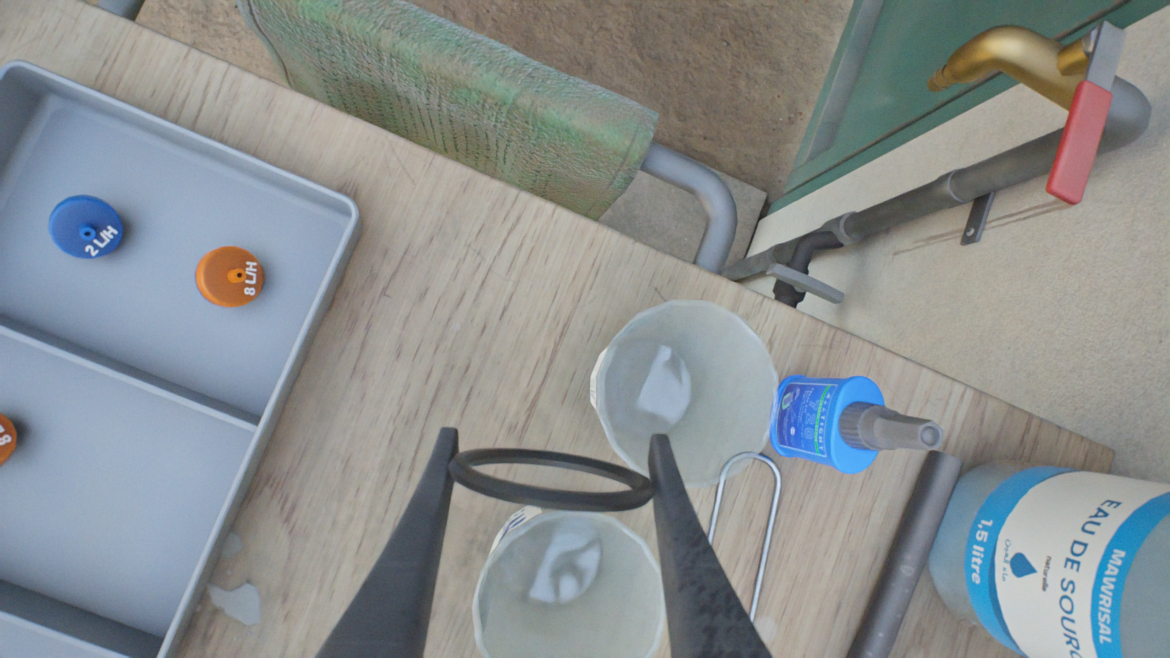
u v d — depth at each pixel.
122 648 0.275
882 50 1.123
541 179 0.441
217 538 0.280
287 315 0.312
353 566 0.312
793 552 0.343
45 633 0.268
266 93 0.319
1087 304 0.462
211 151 0.297
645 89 1.228
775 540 0.342
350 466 0.315
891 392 0.356
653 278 0.341
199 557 0.300
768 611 0.339
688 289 0.343
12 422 0.292
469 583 0.319
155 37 0.313
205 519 0.301
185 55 0.315
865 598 0.347
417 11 0.384
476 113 0.394
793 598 0.342
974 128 0.682
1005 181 0.547
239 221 0.311
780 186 1.254
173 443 0.301
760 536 0.341
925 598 0.352
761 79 1.262
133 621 0.294
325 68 0.409
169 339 0.304
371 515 0.315
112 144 0.305
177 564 0.298
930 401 0.359
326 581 0.310
